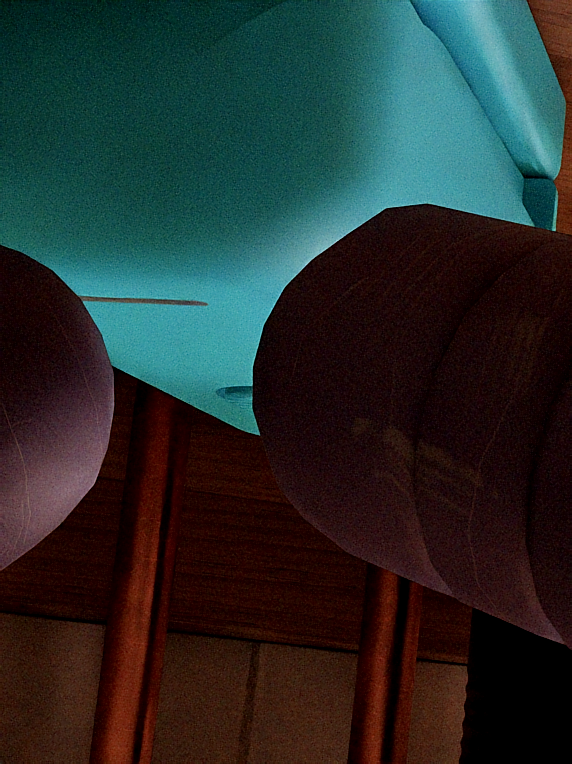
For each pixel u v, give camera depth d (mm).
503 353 71
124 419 440
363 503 77
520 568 72
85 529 433
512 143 186
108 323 142
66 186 118
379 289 77
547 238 79
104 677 377
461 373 72
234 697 453
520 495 70
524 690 295
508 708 298
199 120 115
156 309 133
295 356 80
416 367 74
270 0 117
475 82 168
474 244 78
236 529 447
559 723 286
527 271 74
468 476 72
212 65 116
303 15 117
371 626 399
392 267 78
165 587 380
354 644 455
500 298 73
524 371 70
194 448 445
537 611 73
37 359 84
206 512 444
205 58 116
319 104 117
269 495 451
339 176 117
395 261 78
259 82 116
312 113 116
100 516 434
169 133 116
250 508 449
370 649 398
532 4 177
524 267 74
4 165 120
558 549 69
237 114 115
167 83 117
